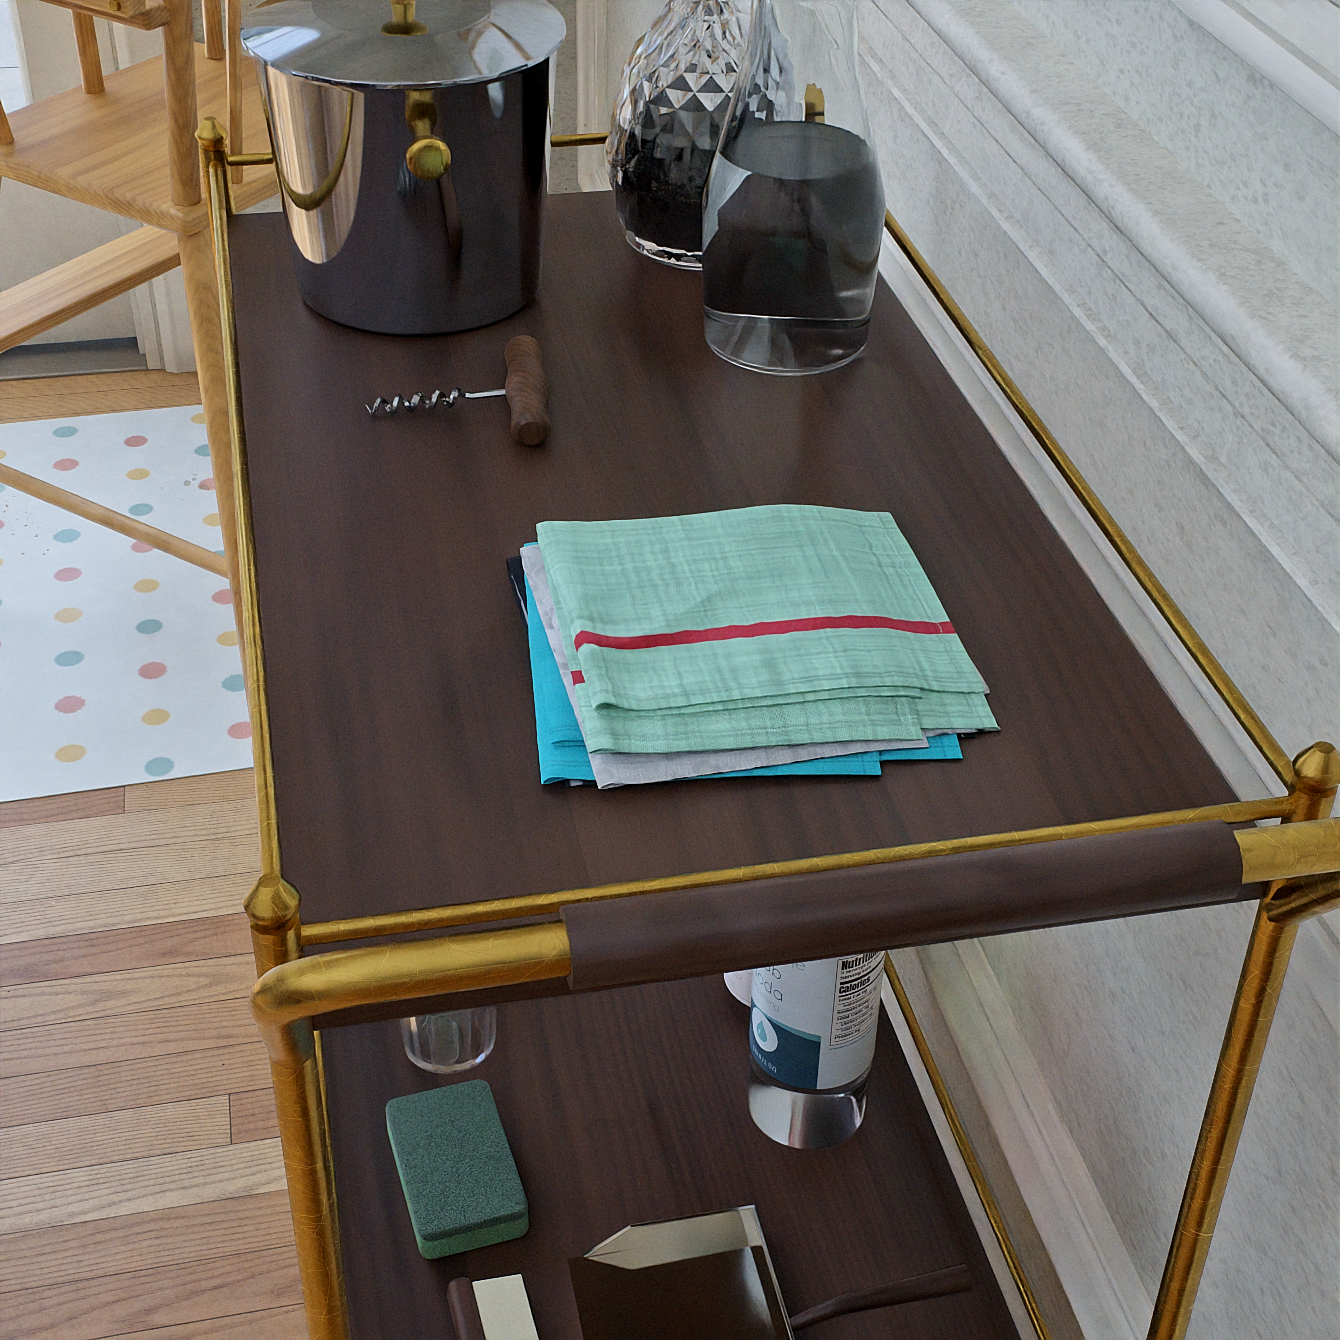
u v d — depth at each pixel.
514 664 0.908
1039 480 1.172
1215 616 1.003
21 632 2.284
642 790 0.838
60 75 2.613
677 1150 1.319
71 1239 1.617
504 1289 1.214
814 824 0.822
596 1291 1.229
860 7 1.429
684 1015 1.417
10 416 2.685
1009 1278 1.420
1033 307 1.195
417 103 1.067
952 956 1.445
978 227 1.272
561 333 1.172
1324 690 0.904
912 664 0.892
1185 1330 0.976
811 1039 1.253
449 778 0.842
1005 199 1.194
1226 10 0.873
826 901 0.622
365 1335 1.202
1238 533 0.969
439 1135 1.293
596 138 1.318
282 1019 0.614
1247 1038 0.852
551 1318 1.214
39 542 2.435
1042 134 1.046
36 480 2.151
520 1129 1.331
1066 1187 1.270
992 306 1.262
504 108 1.093
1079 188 1.039
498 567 0.972
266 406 1.095
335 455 1.054
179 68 1.792
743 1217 1.259
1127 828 0.767
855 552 0.963
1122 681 0.906
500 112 1.093
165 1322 1.556
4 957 1.870
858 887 0.626
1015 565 0.982
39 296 2.262
